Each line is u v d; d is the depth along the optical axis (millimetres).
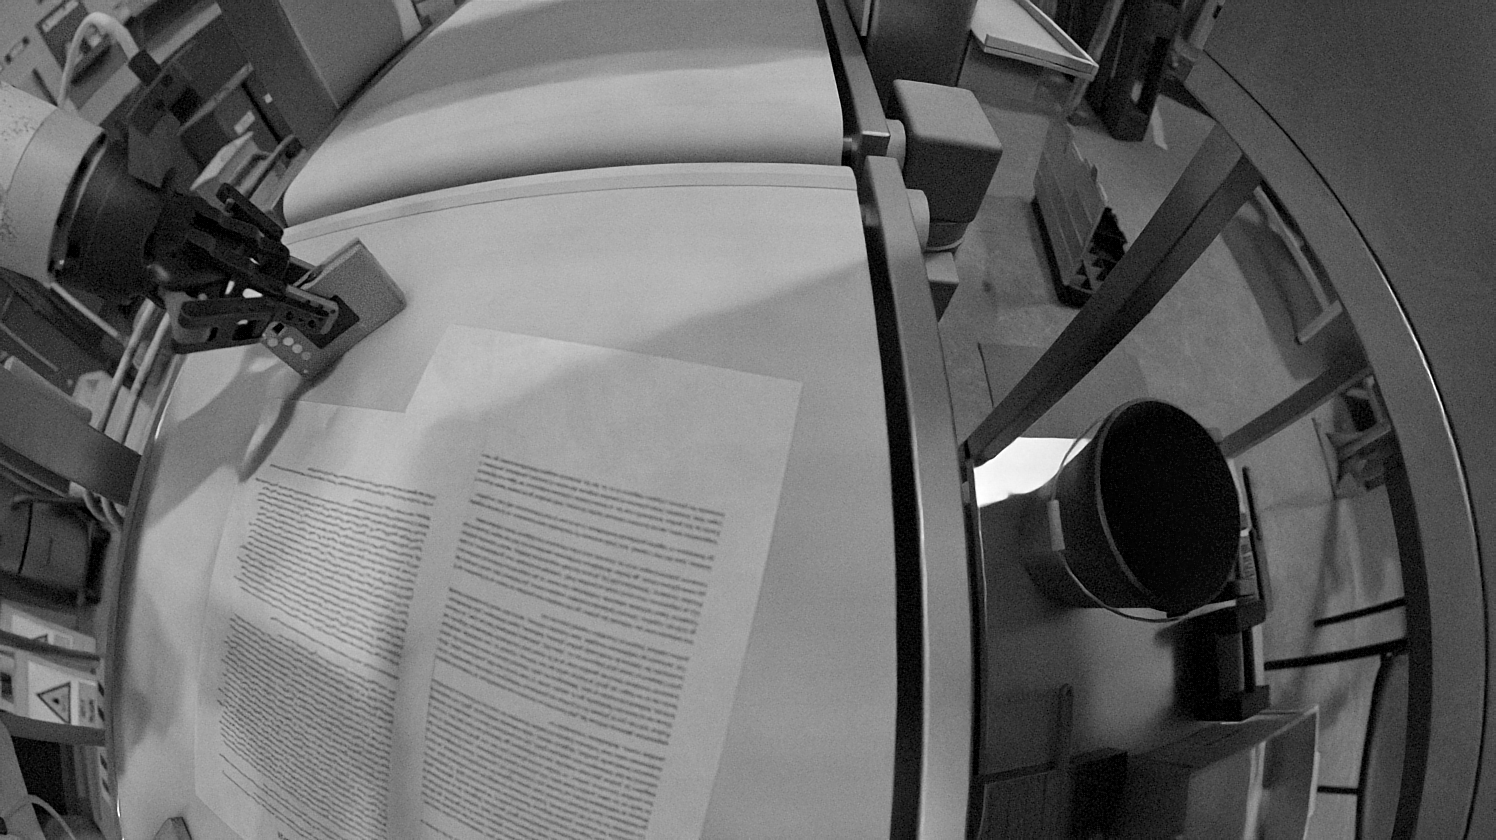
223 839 115
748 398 235
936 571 201
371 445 228
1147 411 506
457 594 196
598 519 211
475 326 259
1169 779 383
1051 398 527
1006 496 690
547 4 515
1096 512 440
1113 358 1049
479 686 179
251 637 178
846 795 160
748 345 248
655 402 235
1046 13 2264
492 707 175
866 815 156
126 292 103
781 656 186
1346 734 512
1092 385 1017
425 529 208
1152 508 583
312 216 376
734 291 263
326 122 451
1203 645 536
